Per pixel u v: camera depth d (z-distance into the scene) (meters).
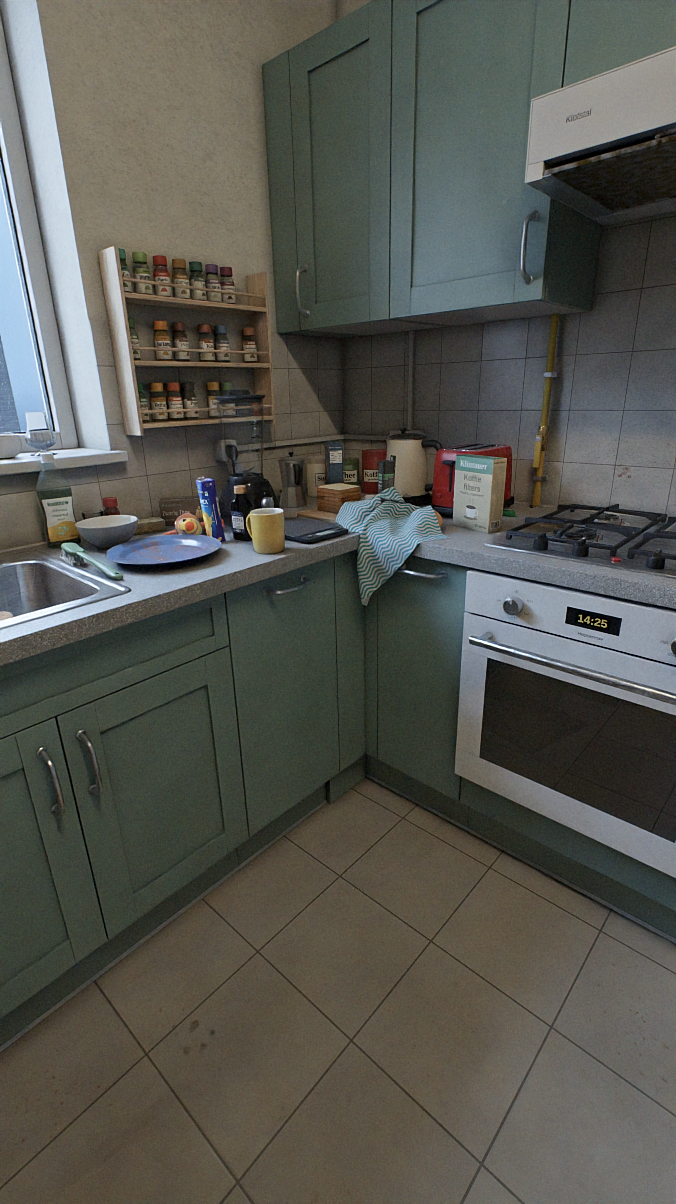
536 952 1.338
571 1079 1.091
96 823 1.140
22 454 1.534
